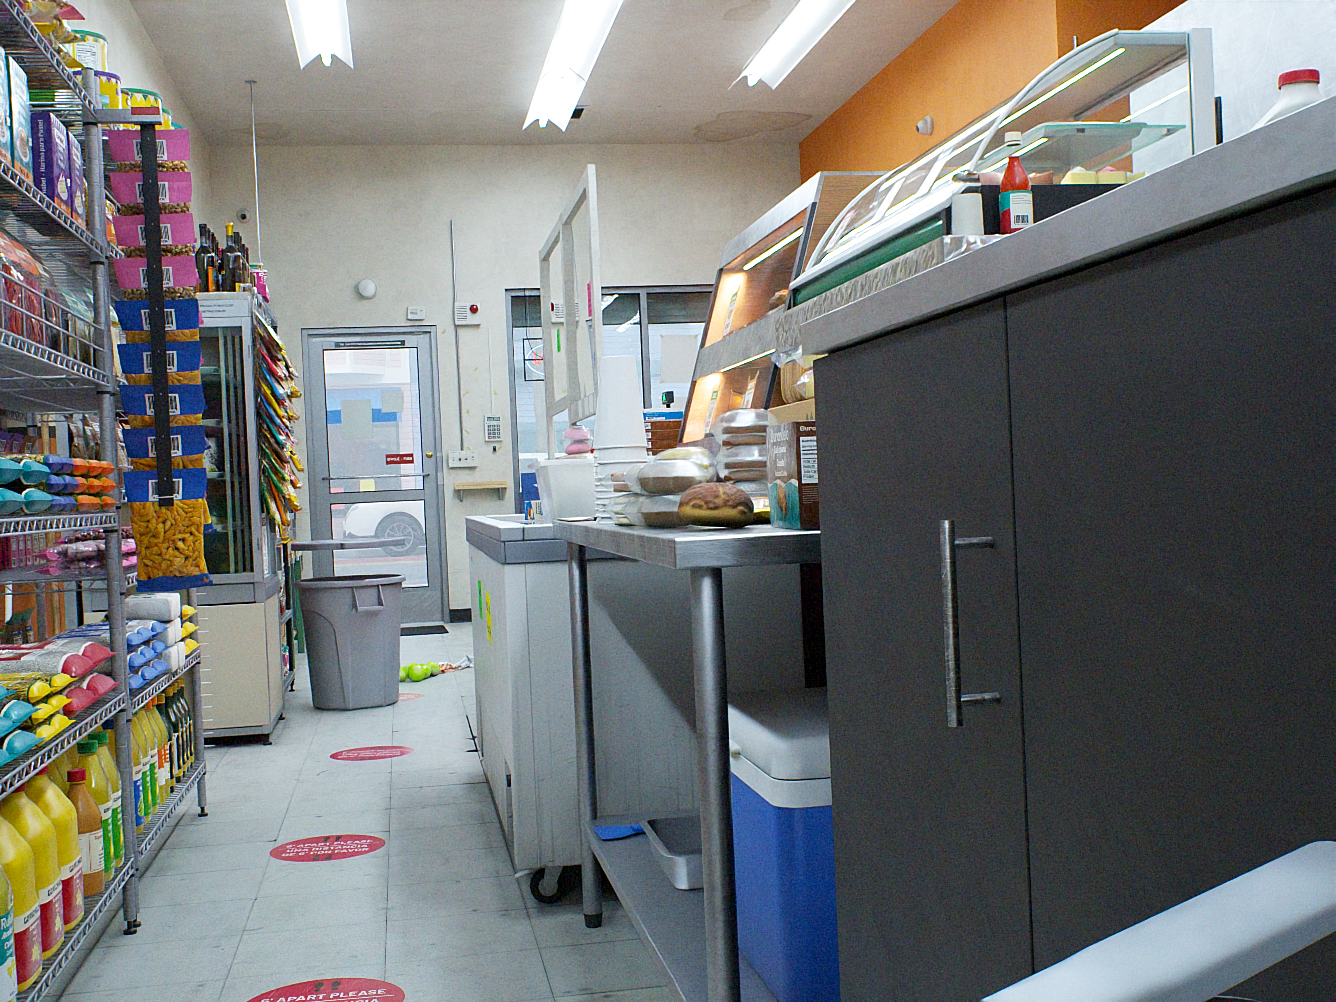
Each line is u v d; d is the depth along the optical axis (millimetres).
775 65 8967
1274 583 846
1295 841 837
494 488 11032
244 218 10646
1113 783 1052
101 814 3072
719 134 11014
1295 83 1696
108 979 2999
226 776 5184
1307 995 833
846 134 10238
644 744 3349
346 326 10844
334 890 3605
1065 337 1094
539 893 3398
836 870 1757
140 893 3658
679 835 2894
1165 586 967
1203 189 877
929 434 1383
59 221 2864
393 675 6789
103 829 3076
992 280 1191
